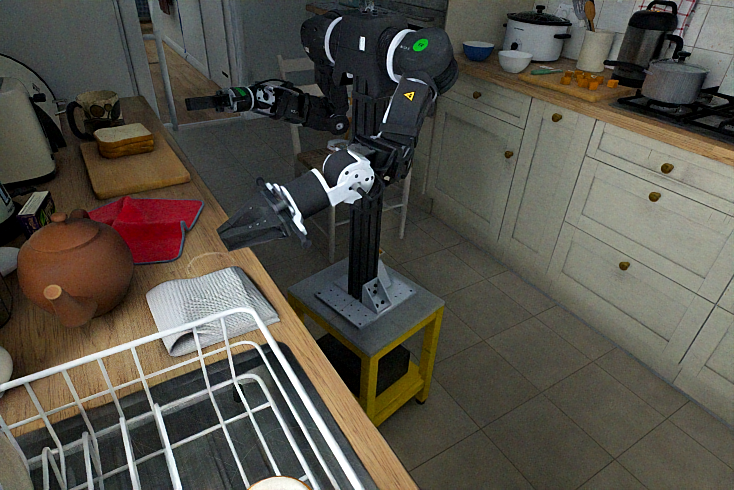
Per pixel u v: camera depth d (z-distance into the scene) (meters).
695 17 1.800
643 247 1.632
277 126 3.930
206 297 0.668
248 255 0.793
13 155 0.924
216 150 3.453
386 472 0.480
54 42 1.352
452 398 1.664
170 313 0.625
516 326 1.990
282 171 3.193
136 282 0.721
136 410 0.527
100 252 0.607
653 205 1.570
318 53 1.063
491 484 1.405
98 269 0.603
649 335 1.702
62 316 0.557
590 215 1.789
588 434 1.562
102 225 0.650
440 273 2.286
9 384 0.407
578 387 1.727
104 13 1.380
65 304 0.544
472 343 1.896
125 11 1.404
